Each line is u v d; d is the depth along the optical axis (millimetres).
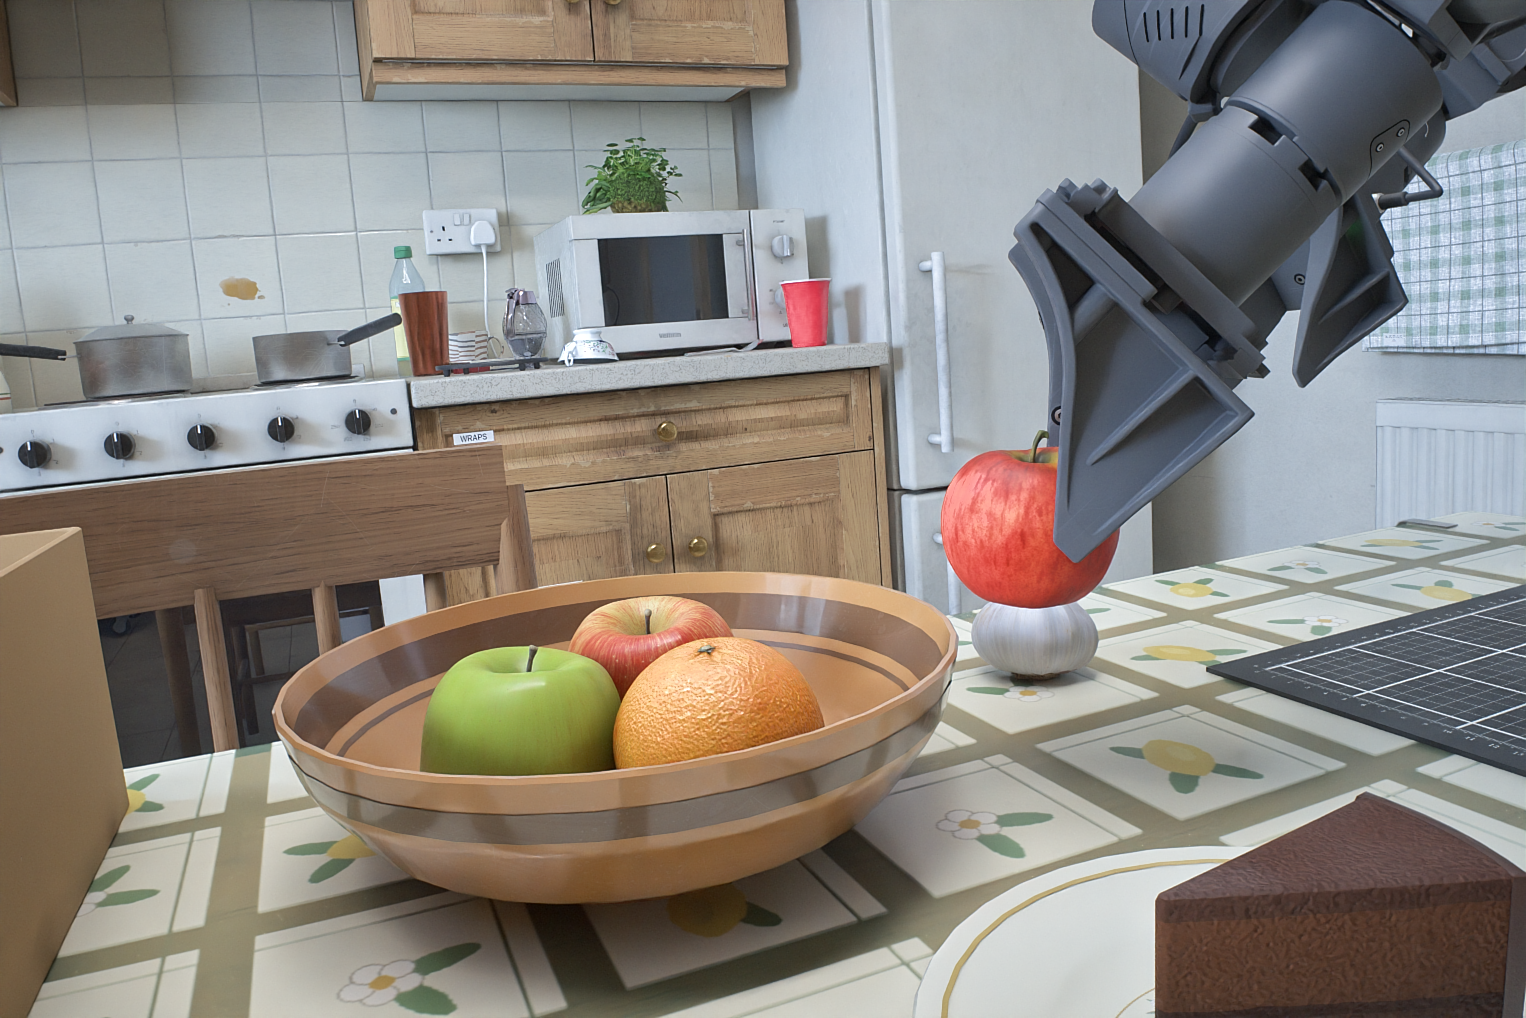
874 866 372
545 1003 302
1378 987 219
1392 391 1924
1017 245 446
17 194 1854
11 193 1850
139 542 615
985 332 1921
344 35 2032
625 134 2261
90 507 602
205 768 504
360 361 2109
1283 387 2151
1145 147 2416
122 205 1920
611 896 312
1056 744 461
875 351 1829
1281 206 366
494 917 352
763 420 1809
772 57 2039
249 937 351
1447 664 507
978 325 1914
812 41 2031
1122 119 1988
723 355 1729
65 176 1880
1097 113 1965
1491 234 1629
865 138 1895
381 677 449
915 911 340
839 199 2013
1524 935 215
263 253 2021
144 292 1950
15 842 319
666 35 1957
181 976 326
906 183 1830
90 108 1883
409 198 2111
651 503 1748
